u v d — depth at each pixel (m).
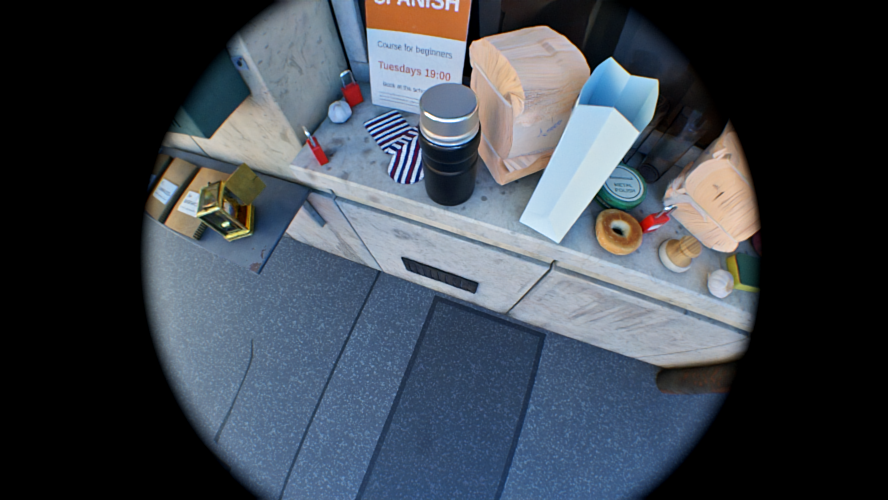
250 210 0.670
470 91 0.353
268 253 0.642
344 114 0.564
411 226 0.726
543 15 1.128
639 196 0.471
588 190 0.344
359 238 0.983
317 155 0.516
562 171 0.352
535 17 1.149
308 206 0.828
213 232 0.665
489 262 0.760
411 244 0.847
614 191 0.474
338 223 0.913
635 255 0.462
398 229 0.776
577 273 0.663
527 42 0.348
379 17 0.466
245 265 0.628
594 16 1.042
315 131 0.582
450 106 0.341
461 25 0.441
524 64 0.330
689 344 0.776
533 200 0.421
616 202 0.467
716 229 0.429
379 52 0.518
